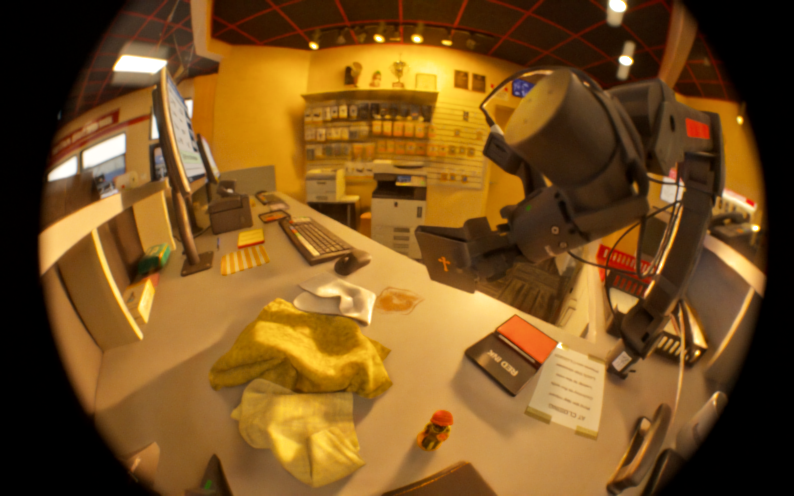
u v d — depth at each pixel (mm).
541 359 245
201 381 156
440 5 1150
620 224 86
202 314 277
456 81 2242
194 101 1264
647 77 733
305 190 2836
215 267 441
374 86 2092
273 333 238
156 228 410
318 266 517
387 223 2335
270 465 95
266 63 1710
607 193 76
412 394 222
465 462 115
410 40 1931
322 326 308
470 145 2473
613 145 64
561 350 266
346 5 1139
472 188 2819
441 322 358
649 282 324
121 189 216
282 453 102
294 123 2369
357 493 91
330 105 2373
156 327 190
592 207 90
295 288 419
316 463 107
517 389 213
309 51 2017
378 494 92
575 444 105
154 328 185
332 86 2282
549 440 127
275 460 104
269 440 107
